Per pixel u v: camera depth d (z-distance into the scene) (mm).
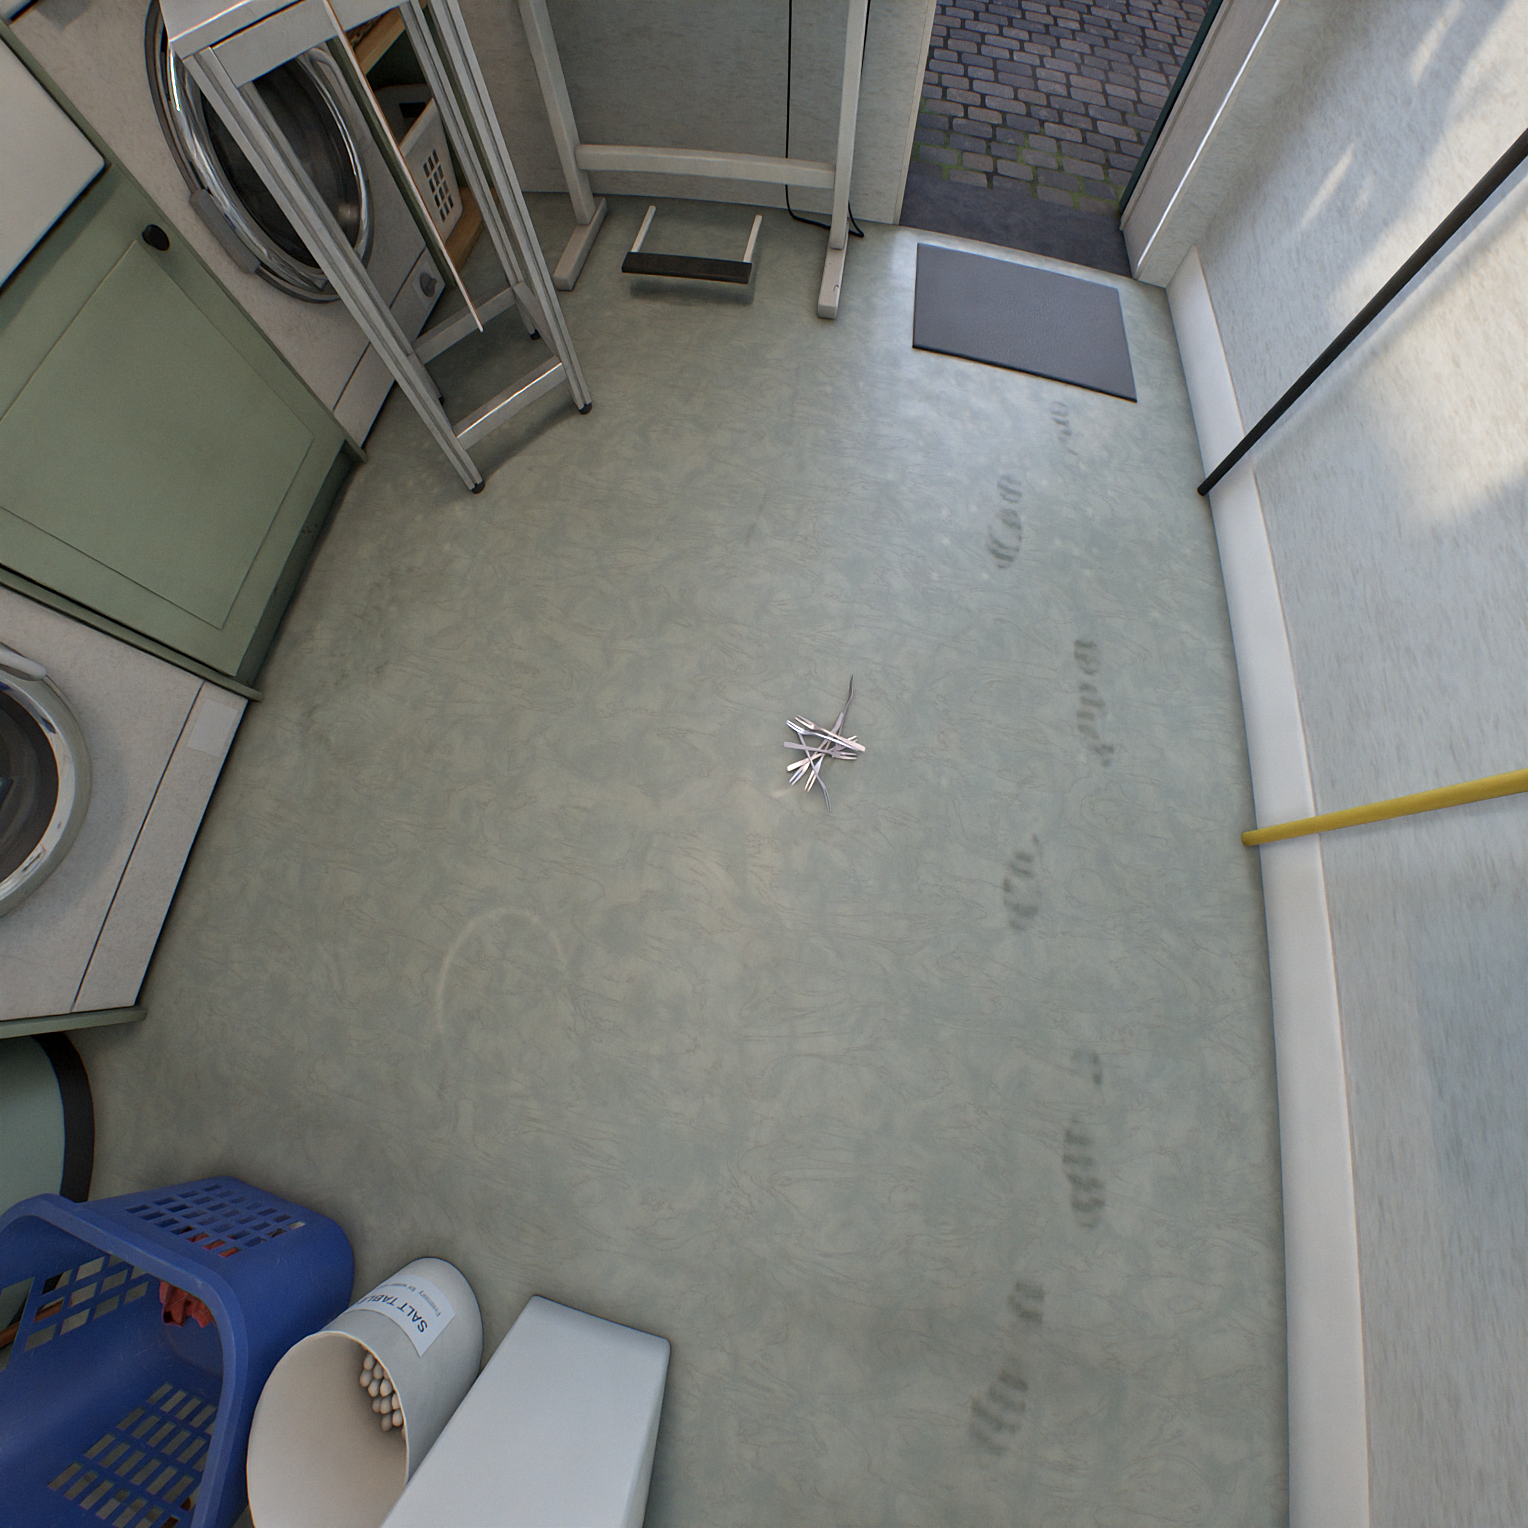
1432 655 634
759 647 1017
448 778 950
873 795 935
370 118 1004
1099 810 922
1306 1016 750
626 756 959
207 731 905
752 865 903
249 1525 616
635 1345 674
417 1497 419
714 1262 733
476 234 1418
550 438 1181
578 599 1053
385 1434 629
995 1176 760
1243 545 1013
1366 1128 637
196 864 903
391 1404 642
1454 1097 539
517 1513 433
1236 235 1090
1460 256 613
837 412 1190
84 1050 802
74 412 620
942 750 957
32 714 620
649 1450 581
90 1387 582
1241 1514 612
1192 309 1228
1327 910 747
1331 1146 672
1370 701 721
